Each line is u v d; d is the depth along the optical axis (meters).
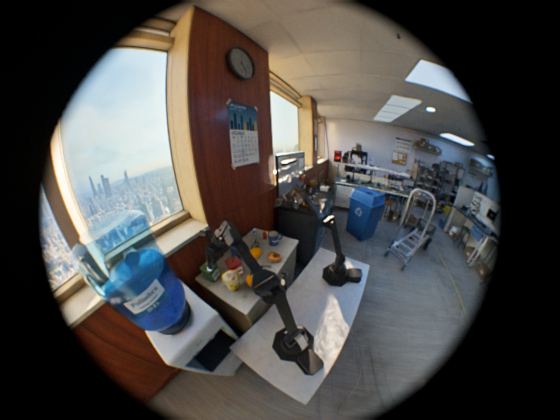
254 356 0.466
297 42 0.664
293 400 0.472
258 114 1.021
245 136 0.962
